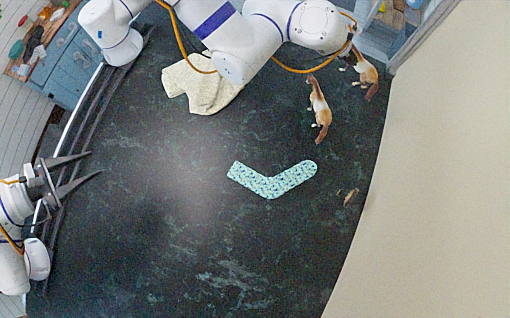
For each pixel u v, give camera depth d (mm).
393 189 633
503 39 242
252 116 863
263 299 741
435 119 511
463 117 394
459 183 363
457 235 322
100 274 756
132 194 814
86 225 792
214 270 762
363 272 609
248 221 793
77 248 774
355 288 608
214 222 794
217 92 851
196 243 780
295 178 811
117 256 771
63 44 1104
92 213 801
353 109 865
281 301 738
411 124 638
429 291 330
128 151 845
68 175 831
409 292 385
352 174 818
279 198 806
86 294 738
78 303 729
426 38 630
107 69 921
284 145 841
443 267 324
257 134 849
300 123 855
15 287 315
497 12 238
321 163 827
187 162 834
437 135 487
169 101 880
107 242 780
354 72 897
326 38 379
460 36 422
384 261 532
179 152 841
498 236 220
